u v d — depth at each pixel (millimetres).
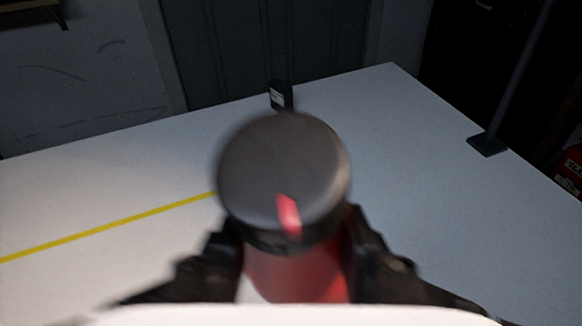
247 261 171
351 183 691
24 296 539
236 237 128
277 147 116
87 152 786
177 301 91
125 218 645
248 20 1477
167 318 74
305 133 117
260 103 906
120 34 1324
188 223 632
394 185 683
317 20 1596
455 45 1570
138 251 593
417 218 624
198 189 693
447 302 99
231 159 115
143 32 1350
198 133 823
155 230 623
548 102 1492
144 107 1544
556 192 657
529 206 635
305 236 110
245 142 118
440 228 607
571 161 1432
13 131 1397
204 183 704
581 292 515
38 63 1281
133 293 102
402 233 602
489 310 501
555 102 1514
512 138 1569
